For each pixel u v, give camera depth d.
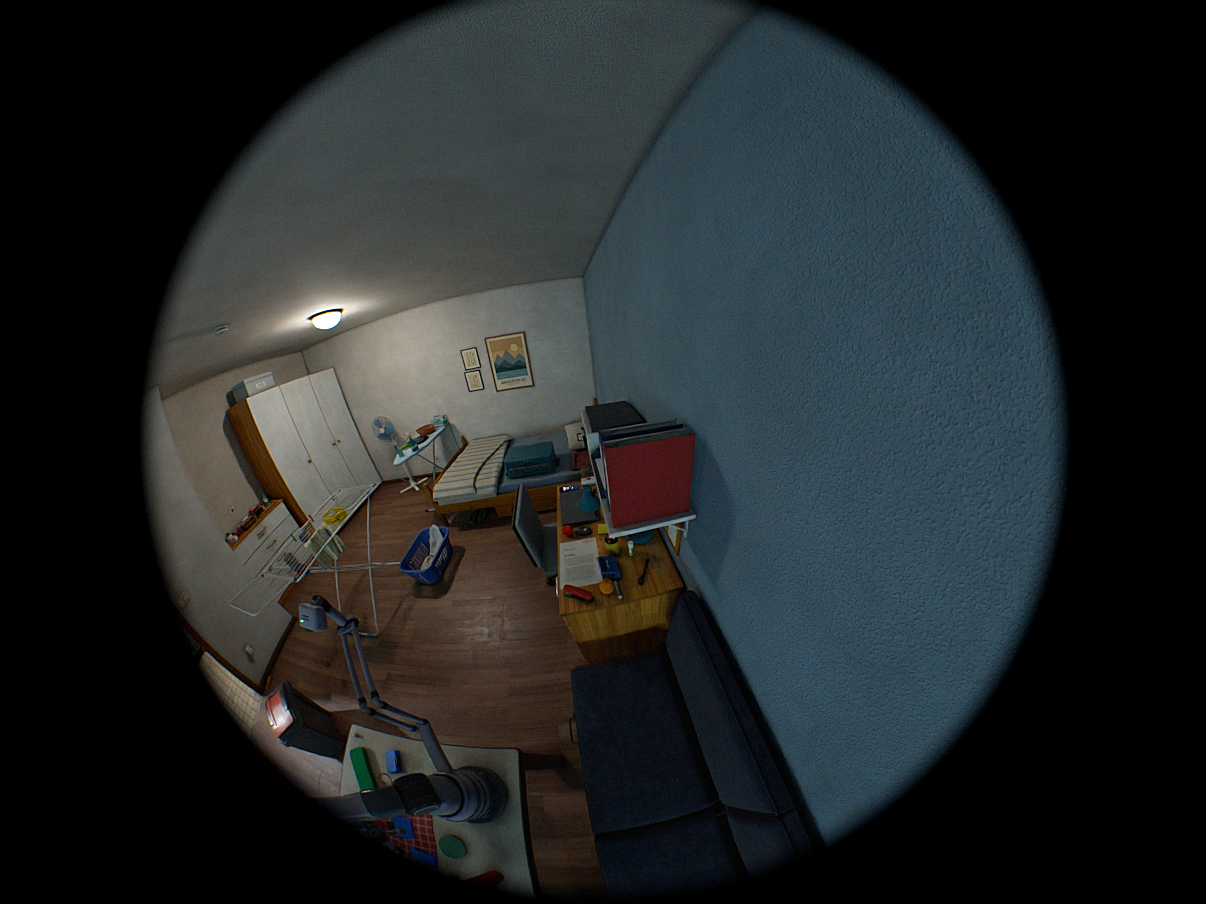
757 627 0.524
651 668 0.946
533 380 3.280
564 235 1.397
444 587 1.826
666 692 0.836
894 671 0.161
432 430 2.872
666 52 0.192
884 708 0.148
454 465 2.719
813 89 0.106
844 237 0.207
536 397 3.386
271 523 1.460
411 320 2.633
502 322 2.894
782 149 0.220
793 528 0.408
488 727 0.916
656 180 0.620
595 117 0.422
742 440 0.544
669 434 0.770
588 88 0.310
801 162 0.206
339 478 2.533
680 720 0.720
